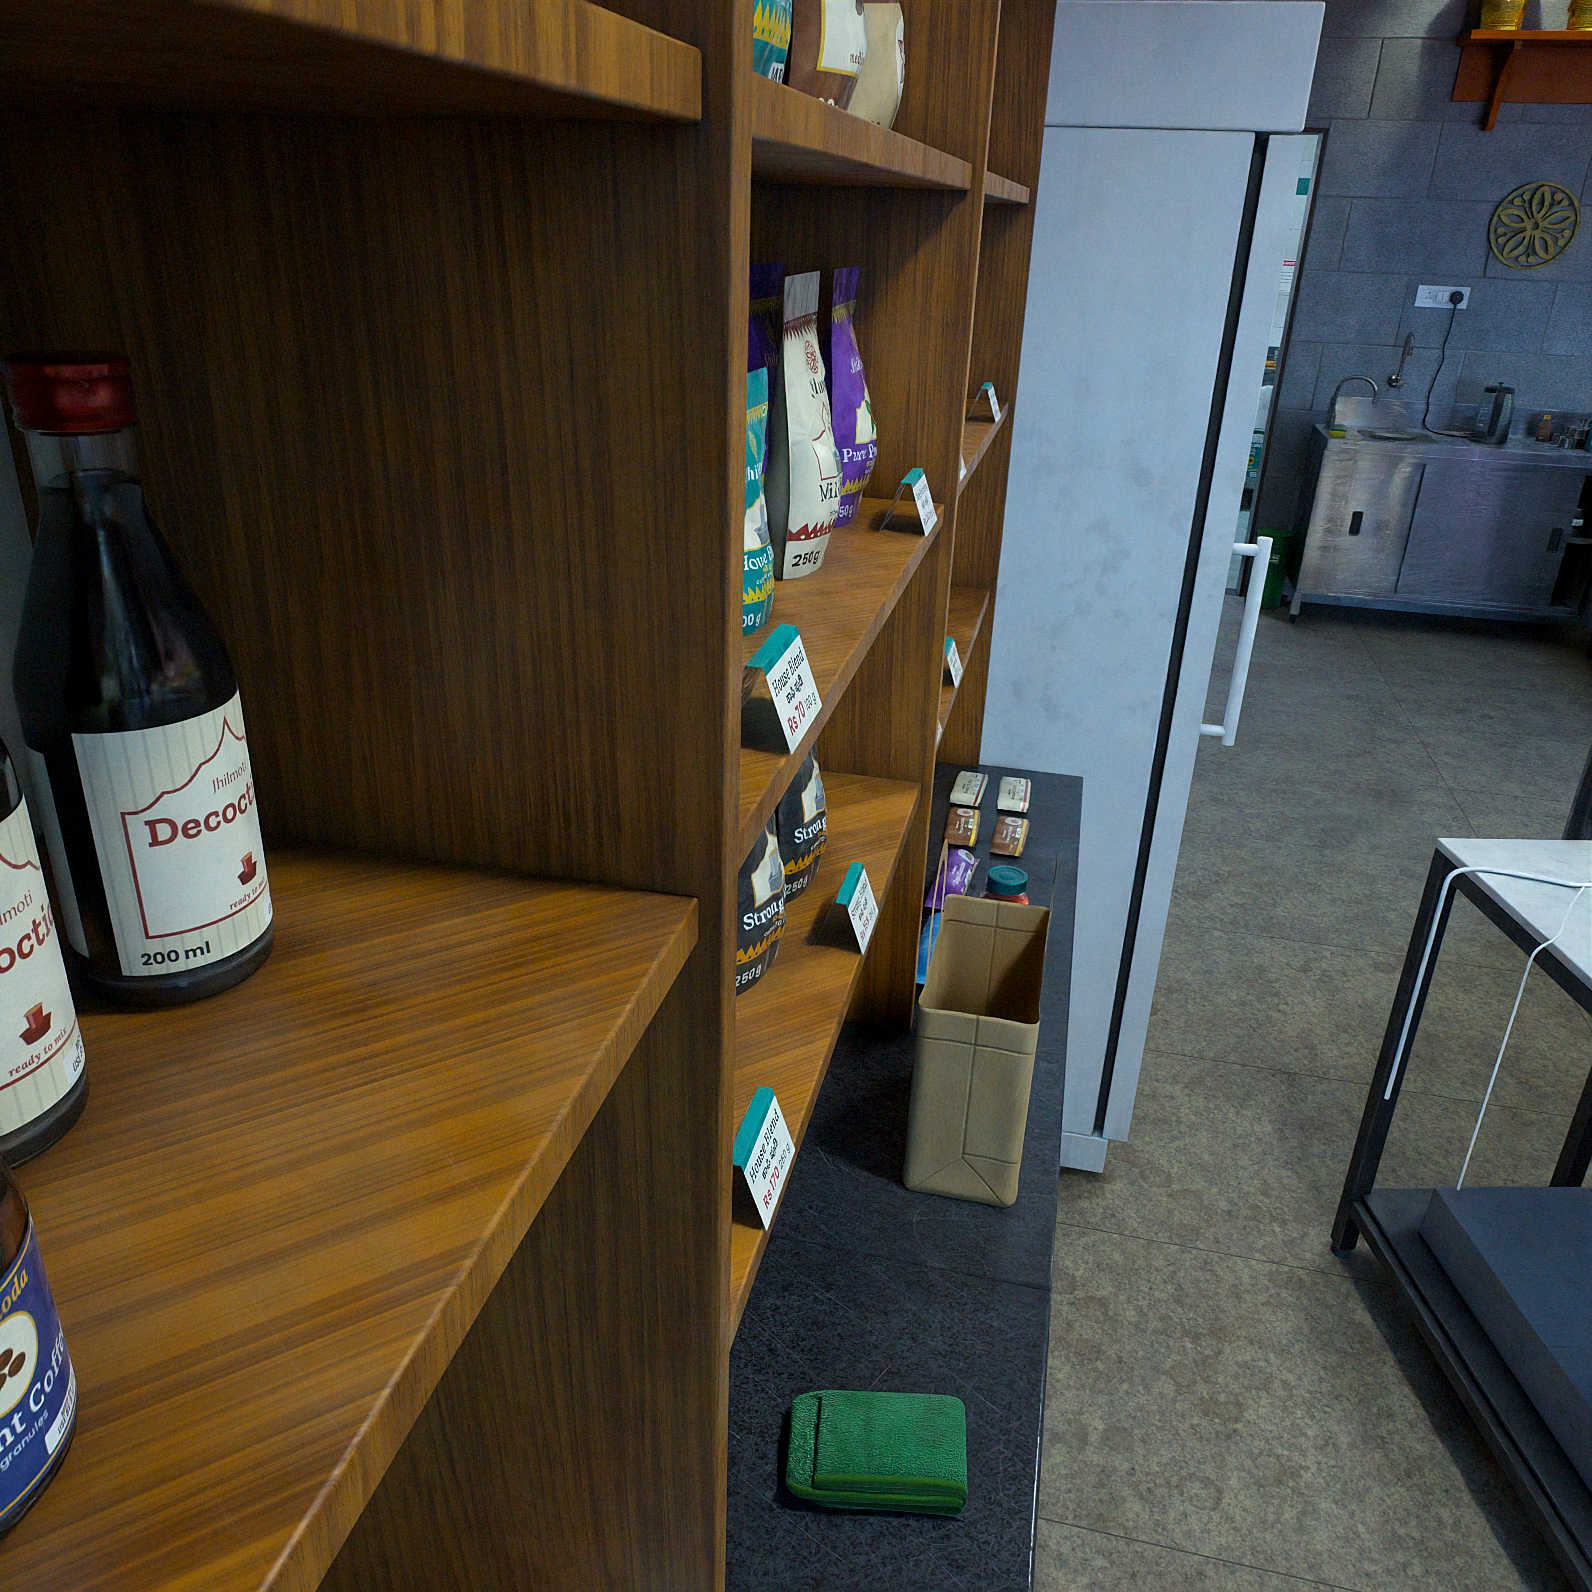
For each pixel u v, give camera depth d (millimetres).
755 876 895
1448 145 5464
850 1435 903
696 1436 602
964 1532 868
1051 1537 1780
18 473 477
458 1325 309
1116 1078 2331
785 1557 848
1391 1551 1779
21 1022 323
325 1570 258
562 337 410
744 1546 854
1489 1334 1938
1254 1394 2011
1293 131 1696
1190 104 1708
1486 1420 1824
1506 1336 1896
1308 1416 1977
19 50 238
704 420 410
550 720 467
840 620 817
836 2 742
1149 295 1810
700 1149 532
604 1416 611
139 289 437
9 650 484
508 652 460
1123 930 2211
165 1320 292
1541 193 5430
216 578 475
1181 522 1922
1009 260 1773
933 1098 1125
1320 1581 1736
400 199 405
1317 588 5870
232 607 479
